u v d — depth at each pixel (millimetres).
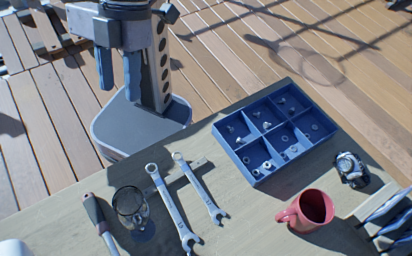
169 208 676
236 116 833
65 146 1643
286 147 800
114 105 1506
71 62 1999
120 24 364
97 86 1896
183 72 2013
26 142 1641
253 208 704
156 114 1482
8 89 1838
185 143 792
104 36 361
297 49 2219
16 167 1555
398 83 2087
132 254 631
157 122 1464
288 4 2537
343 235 681
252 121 842
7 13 2235
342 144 822
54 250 626
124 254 630
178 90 1920
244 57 2132
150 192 696
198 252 641
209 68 2048
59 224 656
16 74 1909
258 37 2267
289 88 900
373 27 2431
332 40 2304
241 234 668
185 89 1929
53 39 1987
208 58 2103
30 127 1696
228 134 812
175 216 669
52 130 1694
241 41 2228
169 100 1492
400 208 675
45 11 2206
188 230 657
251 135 815
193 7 2426
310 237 674
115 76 1953
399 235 640
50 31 2029
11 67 1940
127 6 353
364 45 2295
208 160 768
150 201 698
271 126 836
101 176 725
